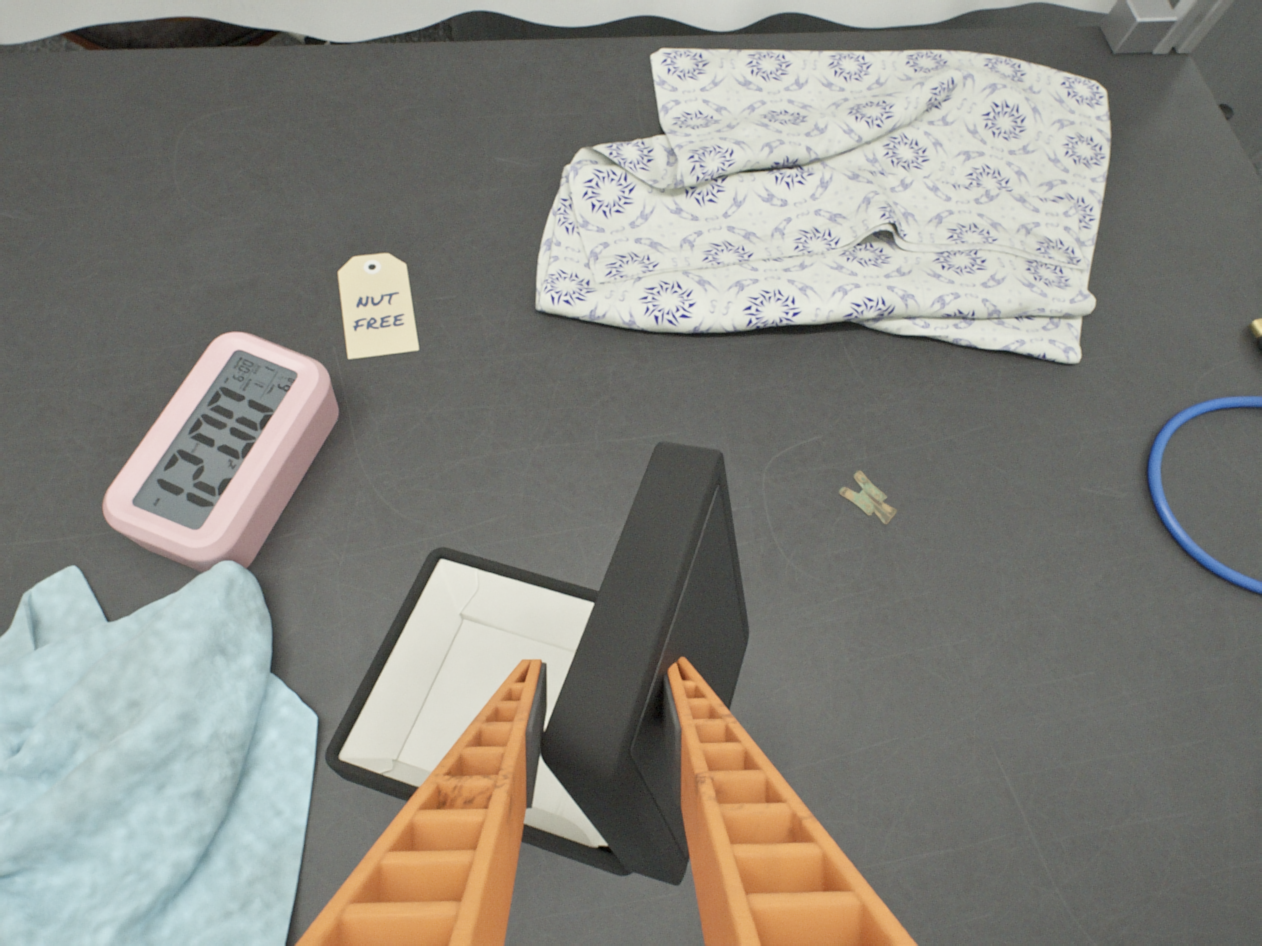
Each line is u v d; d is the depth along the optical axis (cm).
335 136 62.7
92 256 56.5
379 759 24.0
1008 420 59.9
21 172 58.4
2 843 39.0
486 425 55.0
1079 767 50.8
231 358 50.0
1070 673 53.1
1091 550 56.7
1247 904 48.9
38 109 60.6
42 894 41.1
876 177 65.6
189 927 41.7
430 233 60.4
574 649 26.0
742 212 63.5
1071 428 60.3
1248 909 48.8
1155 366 63.4
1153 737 52.1
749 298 58.5
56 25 63.0
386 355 56.2
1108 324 64.4
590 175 62.0
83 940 39.3
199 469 47.2
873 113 67.4
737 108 68.2
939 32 75.1
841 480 56.5
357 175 61.6
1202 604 56.1
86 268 56.1
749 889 9.6
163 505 46.1
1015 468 58.5
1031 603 54.7
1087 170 70.2
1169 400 62.3
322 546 50.7
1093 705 52.5
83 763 40.5
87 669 43.7
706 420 57.1
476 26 96.2
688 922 45.1
